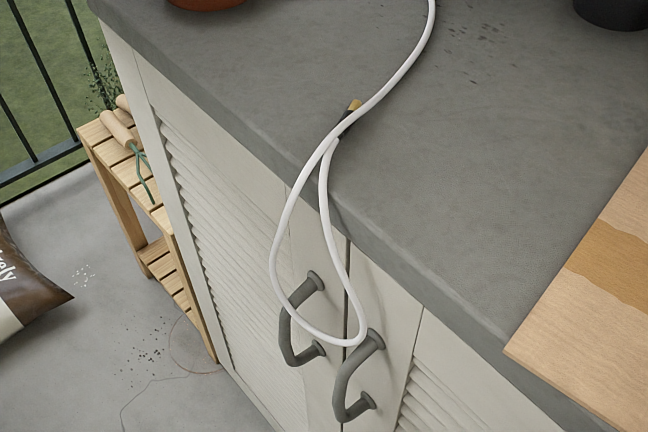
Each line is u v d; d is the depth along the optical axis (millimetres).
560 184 382
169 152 669
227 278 766
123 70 616
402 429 551
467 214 367
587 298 322
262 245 590
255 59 472
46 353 1289
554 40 484
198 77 459
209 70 464
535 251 348
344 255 425
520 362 301
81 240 1487
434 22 503
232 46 484
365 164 396
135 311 1354
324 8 519
